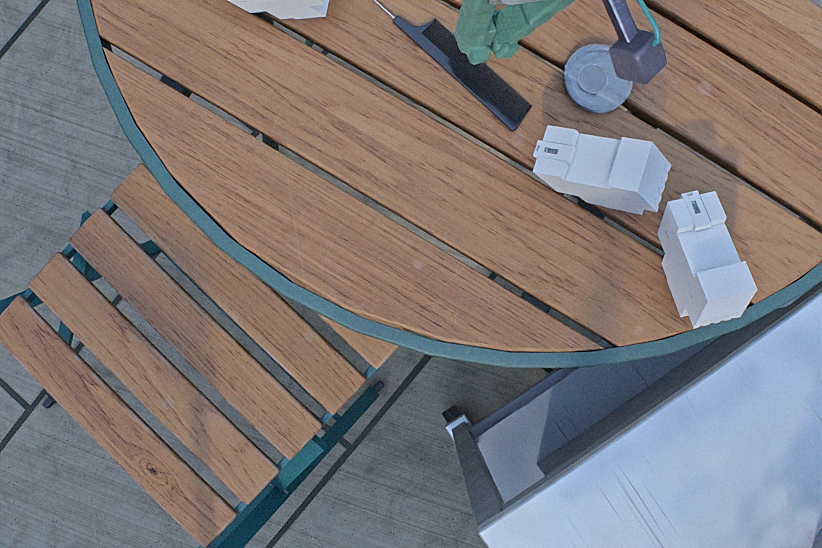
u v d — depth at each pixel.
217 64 0.642
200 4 0.645
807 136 0.636
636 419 0.650
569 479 0.628
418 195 0.635
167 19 0.645
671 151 0.636
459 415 1.281
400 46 0.642
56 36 1.394
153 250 1.223
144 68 1.388
